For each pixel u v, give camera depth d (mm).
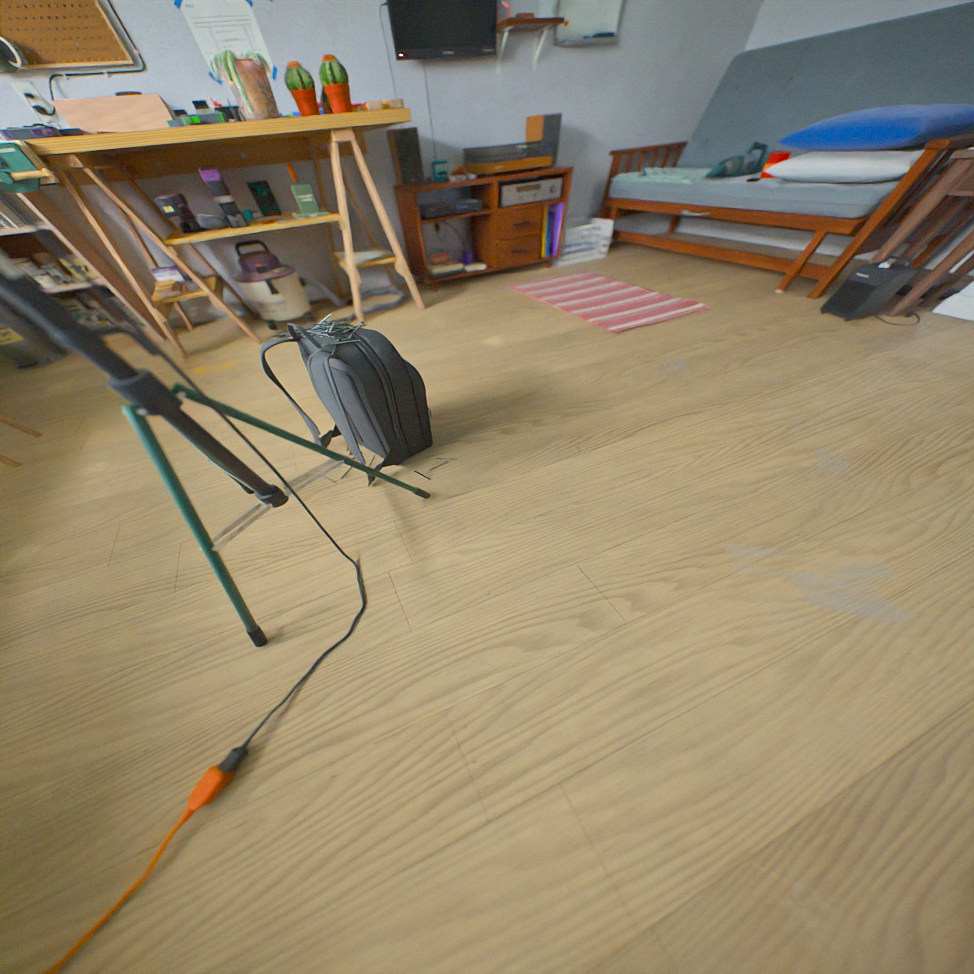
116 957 427
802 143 1516
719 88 2054
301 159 1712
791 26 1876
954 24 1375
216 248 1888
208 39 1369
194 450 1176
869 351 1295
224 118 1179
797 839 452
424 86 1693
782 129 1861
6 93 1301
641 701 572
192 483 1054
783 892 423
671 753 523
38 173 1045
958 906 406
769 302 1687
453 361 1499
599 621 669
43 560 884
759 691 570
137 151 1386
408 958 409
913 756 500
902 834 448
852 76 1628
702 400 1156
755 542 765
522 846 467
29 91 1312
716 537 781
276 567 815
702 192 1844
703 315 1638
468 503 911
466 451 1062
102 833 508
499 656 638
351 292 2324
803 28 1844
